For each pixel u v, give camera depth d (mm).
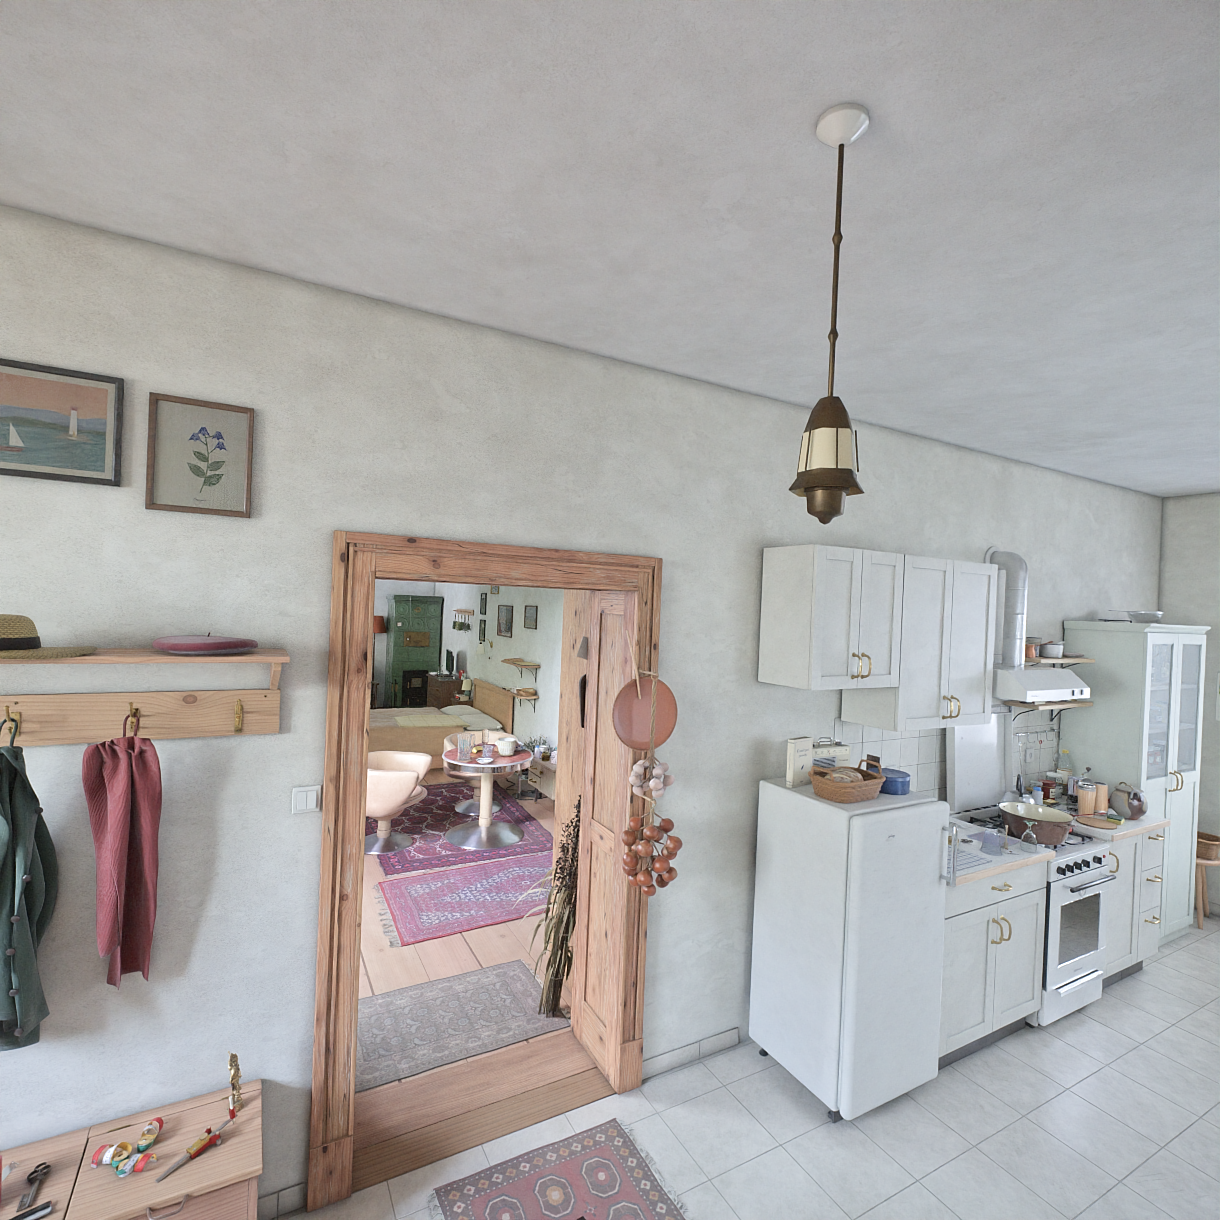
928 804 2656
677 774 2767
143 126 1376
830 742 3012
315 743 2079
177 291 1872
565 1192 2175
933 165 1394
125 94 1289
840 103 1236
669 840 2486
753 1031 2898
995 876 2901
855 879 2448
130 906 1840
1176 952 3972
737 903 2946
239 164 1486
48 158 1493
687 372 2680
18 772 1654
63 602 1766
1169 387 2622
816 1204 2177
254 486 1978
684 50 1133
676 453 2724
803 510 3083
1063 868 3102
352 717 2112
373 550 2125
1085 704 3972
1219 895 4496
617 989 2656
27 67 1231
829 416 1250
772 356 2475
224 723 1938
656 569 2654
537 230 1701
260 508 1987
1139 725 3838
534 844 5273
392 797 4846
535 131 1343
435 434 2238
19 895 1607
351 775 2115
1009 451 3713
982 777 3728
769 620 2904
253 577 1983
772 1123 2514
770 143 1349
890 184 1461
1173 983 3624
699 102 1248
